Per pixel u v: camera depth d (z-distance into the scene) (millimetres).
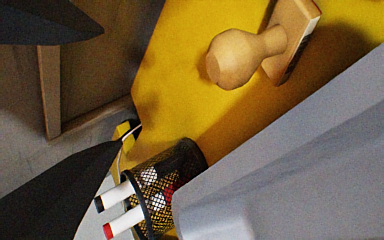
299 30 231
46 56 390
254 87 320
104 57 519
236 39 217
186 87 437
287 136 185
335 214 266
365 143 221
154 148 602
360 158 231
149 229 405
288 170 274
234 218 385
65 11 104
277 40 240
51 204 89
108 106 698
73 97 580
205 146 436
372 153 221
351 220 252
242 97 340
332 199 264
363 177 232
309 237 301
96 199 425
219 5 331
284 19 240
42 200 94
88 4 383
